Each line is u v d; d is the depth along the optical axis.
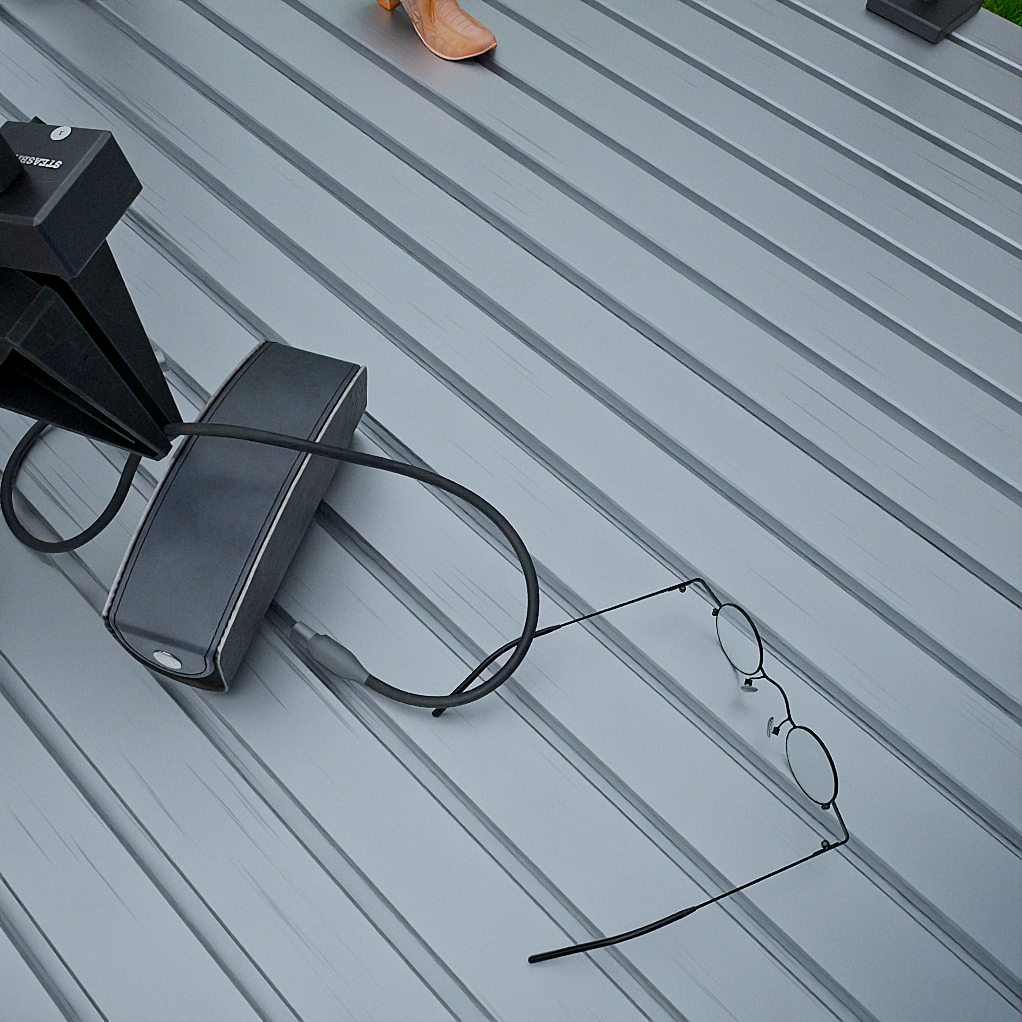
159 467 0.513
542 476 0.516
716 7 0.728
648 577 0.487
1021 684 0.463
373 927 0.403
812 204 0.636
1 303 0.343
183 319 0.565
